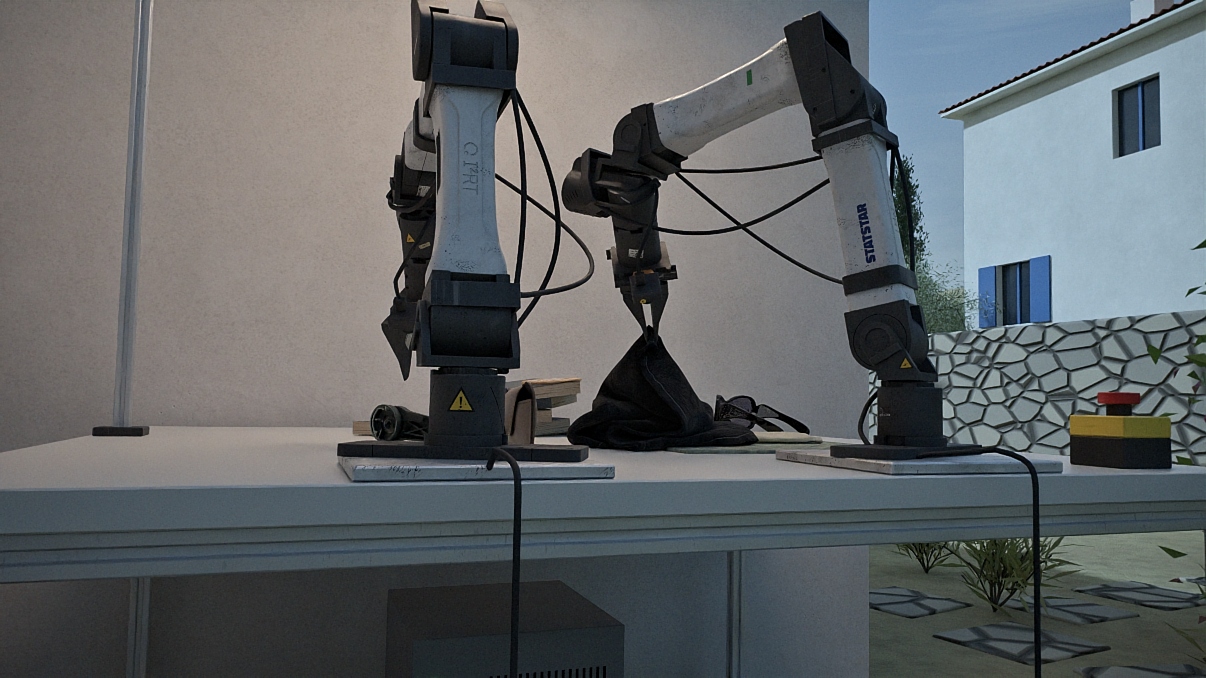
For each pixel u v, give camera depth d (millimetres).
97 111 1579
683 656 1972
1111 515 841
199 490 558
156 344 1597
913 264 920
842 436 2169
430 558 615
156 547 563
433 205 1046
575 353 1909
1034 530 736
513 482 628
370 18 1775
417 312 748
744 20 2120
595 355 1927
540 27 1916
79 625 1529
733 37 2106
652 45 2020
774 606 2070
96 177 1573
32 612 1503
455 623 1211
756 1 2136
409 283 1079
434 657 1131
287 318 1685
